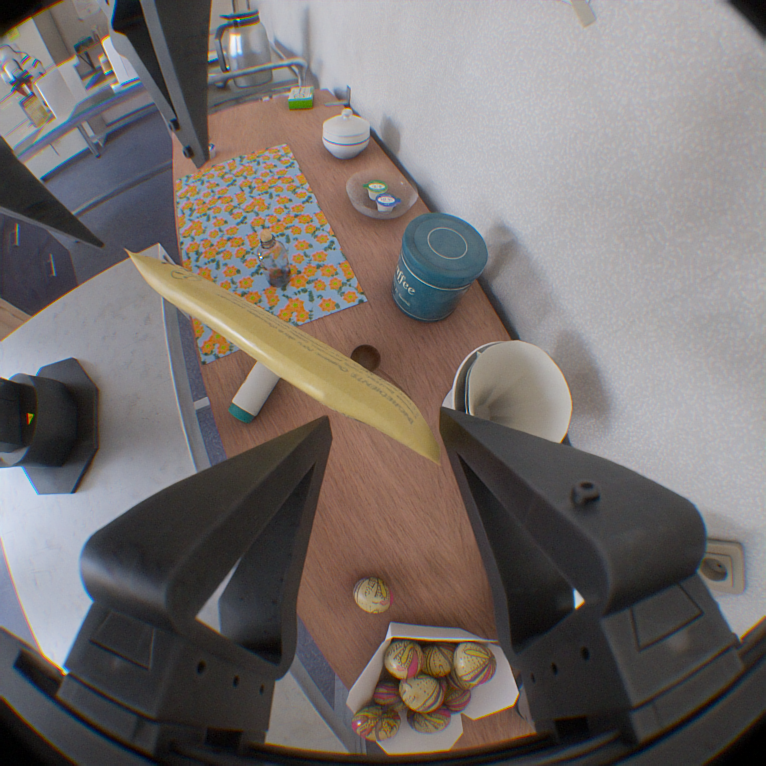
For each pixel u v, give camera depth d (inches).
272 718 8.95
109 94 28.44
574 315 12.96
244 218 17.57
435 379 16.16
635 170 6.91
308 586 12.59
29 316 24.06
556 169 10.00
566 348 14.32
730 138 3.30
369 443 14.87
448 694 9.16
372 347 15.44
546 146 9.75
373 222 18.60
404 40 12.33
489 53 8.79
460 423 3.08
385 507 14.12
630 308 9.81
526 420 12.95
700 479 8.17
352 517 13.81
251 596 2.15
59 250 39.07
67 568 9.30
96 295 13.62
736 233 4.61
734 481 6.53
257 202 18.06
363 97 20.47
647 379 10.07
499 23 7.16
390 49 13.89
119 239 53.40
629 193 7.62
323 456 3.62
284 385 15.11
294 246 17.33
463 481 3.11
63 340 12.58
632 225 8.17
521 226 13.67
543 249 13.05
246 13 16.07
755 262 4.35
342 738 9.27
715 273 5.85
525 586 2.07
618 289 10.03
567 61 6.30
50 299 30.01
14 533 8.81
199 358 14.88
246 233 17.25
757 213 3.68
